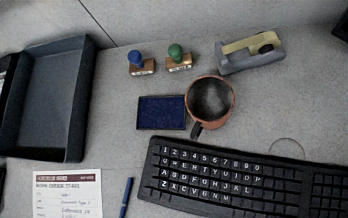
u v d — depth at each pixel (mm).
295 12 422
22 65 492
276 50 353
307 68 379
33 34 457
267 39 339
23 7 362
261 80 391
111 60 479
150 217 353
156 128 392
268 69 395
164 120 395
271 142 352
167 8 417
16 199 418
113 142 413
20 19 395
